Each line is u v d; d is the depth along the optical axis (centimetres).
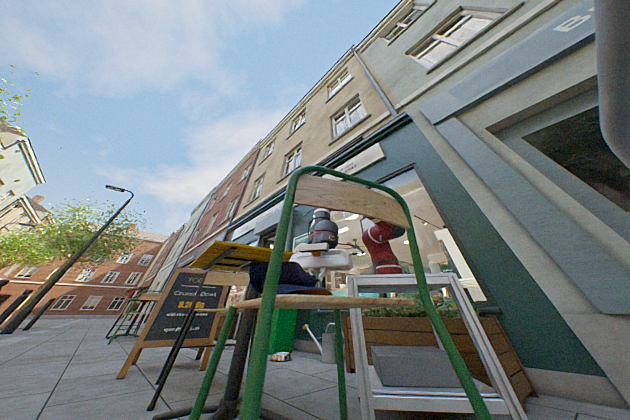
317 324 218.3
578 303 104.7
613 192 124.7
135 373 136.0
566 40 169.9
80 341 300.5
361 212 47.6
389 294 190.8
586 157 141.6
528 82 183.7
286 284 47.9
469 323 76.4
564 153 151.4
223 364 160.0
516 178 149.0
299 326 235.5
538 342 107.6
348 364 138.8
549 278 116.1
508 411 60.3
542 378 101.3
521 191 142.8
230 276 168.3
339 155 354.1
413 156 240.3
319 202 44.9
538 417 77.1
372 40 570.0
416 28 412.0
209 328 163.8
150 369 145.8
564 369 98.1
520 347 111.1
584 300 103.9
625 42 25.3
